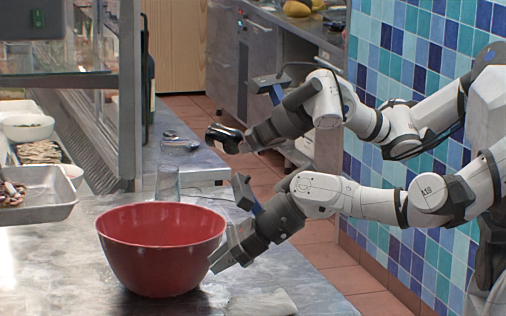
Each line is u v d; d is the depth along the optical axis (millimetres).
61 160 3303
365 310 4471
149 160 3137
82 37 3824
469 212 2051
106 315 2254
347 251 5056
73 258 2537
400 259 4530
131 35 2868
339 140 5214
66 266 2490
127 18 2849
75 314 2253
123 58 2881
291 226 2185
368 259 4838
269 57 6044
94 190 3077
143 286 2299
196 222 2475
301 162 5833
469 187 2036
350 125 2430
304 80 6025
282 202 2179
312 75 2365
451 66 3982
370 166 4730
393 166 4514
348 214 2153
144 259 2246
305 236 5246
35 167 2299
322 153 5433
